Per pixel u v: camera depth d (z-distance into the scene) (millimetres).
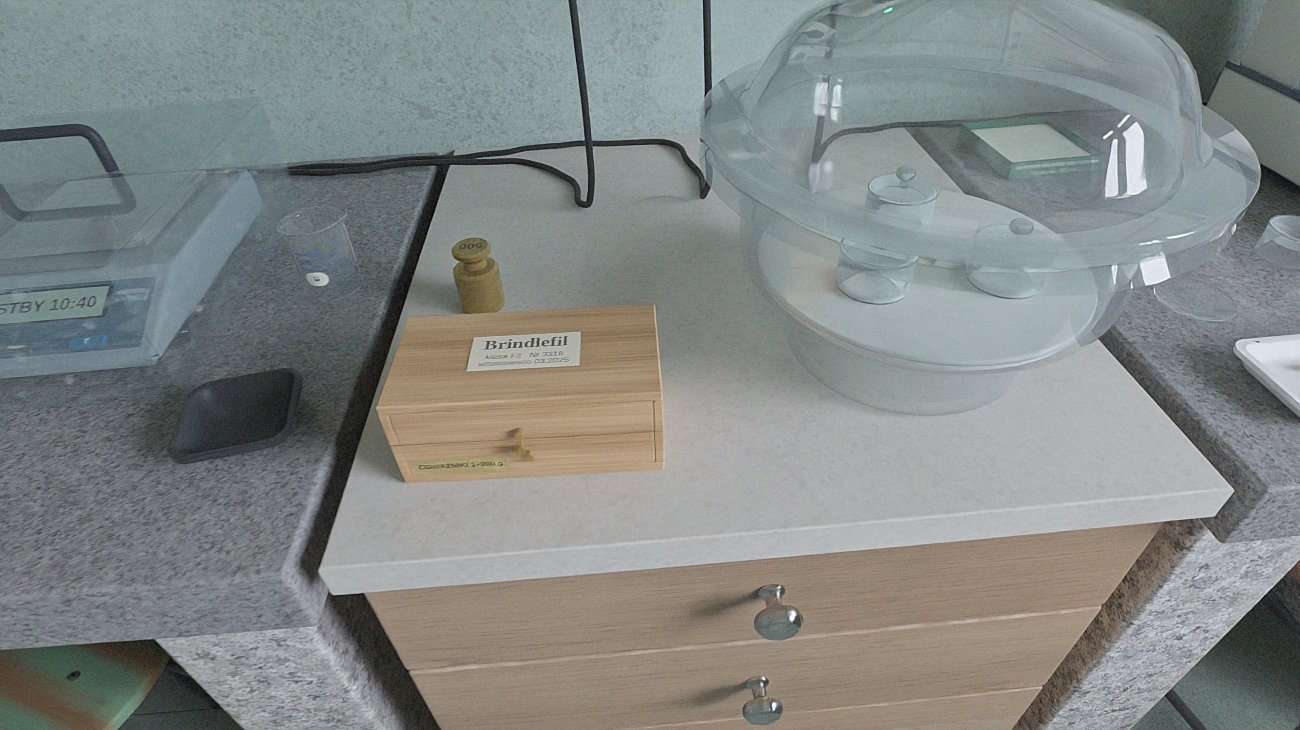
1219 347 528
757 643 545
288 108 817
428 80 810
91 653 664
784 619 465
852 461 455
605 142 847
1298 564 695
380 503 441
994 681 627
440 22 771
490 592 470
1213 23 834
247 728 611
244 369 548
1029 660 604
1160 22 829
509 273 641
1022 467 445
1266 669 1119
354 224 723
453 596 469
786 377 519
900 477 443
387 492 448
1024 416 480
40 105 791
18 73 767
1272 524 451
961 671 607
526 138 864
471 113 839
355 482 455
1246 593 595
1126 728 781
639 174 789
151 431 498
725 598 497
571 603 486
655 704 601
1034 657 601
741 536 416
